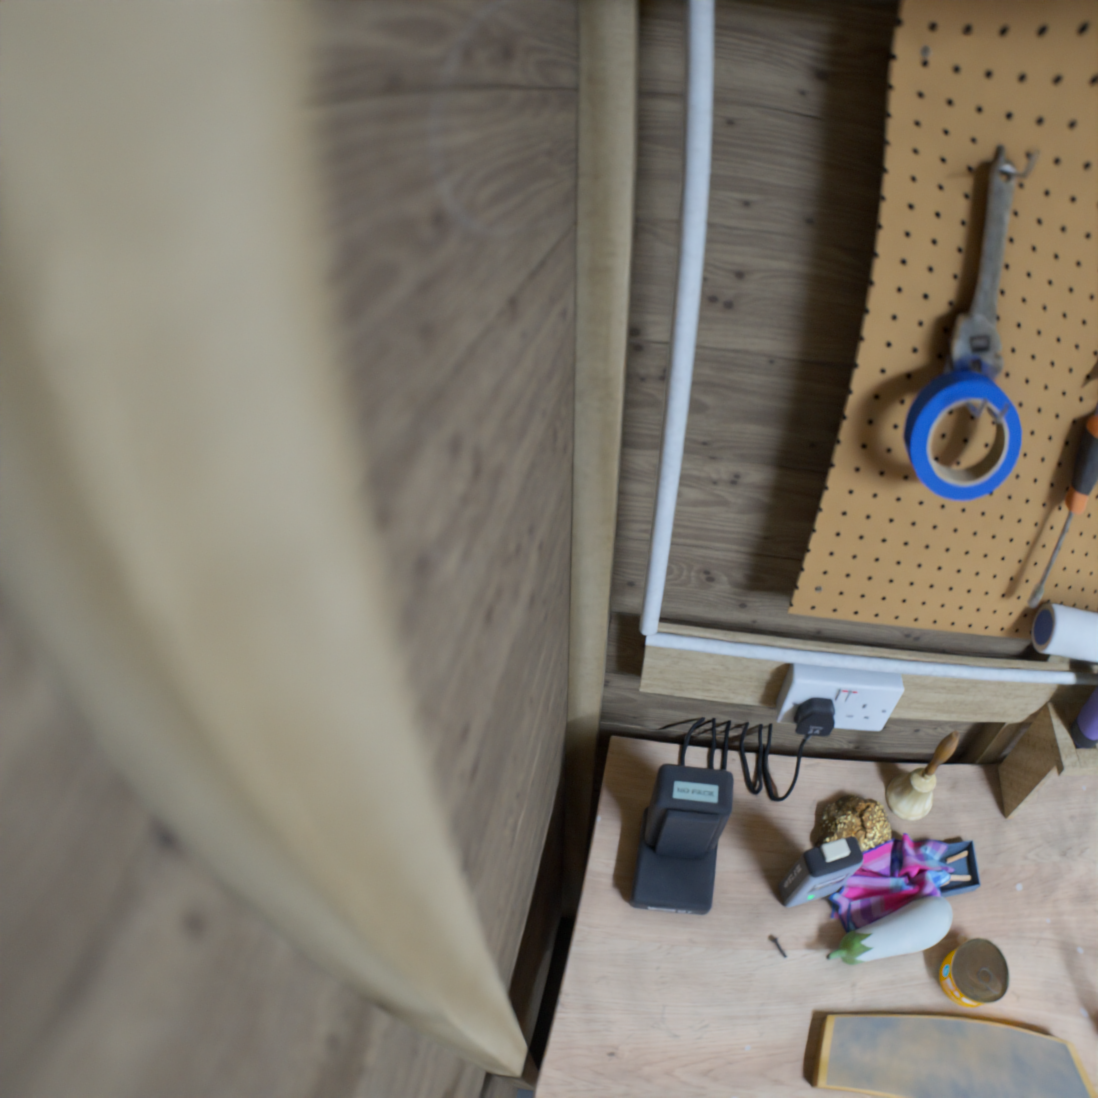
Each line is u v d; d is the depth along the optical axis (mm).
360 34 131
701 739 974
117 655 66
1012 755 784
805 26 375
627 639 864
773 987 617
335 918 118
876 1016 542
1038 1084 469
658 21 403
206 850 112
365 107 150
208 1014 115
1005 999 541
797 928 678
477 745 396
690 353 528
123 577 55
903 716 781
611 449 637
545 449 502
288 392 75
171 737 76
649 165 497
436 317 240
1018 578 596
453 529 299
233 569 68
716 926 693
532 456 456
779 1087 505
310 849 92
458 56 200
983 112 334
